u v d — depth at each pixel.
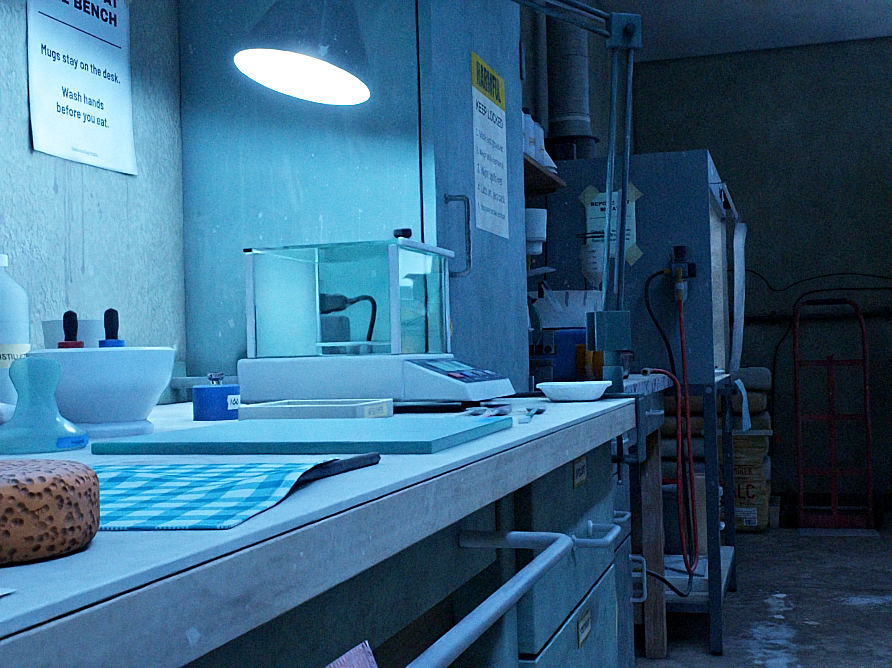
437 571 0.751
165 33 1.616
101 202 1.452
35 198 1.324
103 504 0.462
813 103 6.341
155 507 0.448
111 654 0.309
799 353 6.353
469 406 1.207
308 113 1.586
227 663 0.472
